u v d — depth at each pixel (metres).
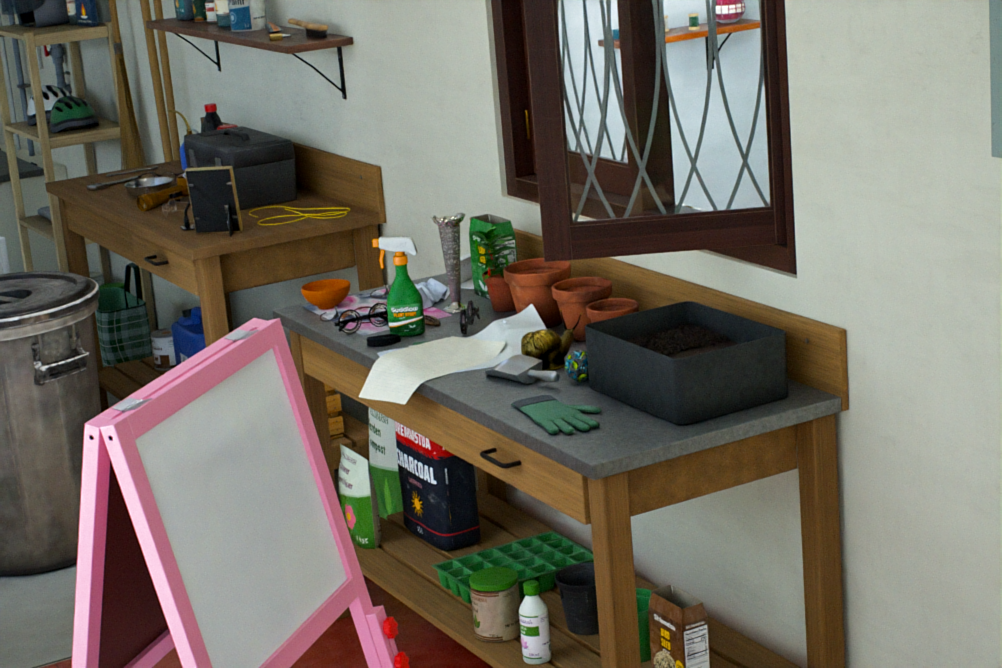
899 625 3.711
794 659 4.057
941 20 3.267
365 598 3.298
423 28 4.994
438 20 4.910
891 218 3.488
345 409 6.000
